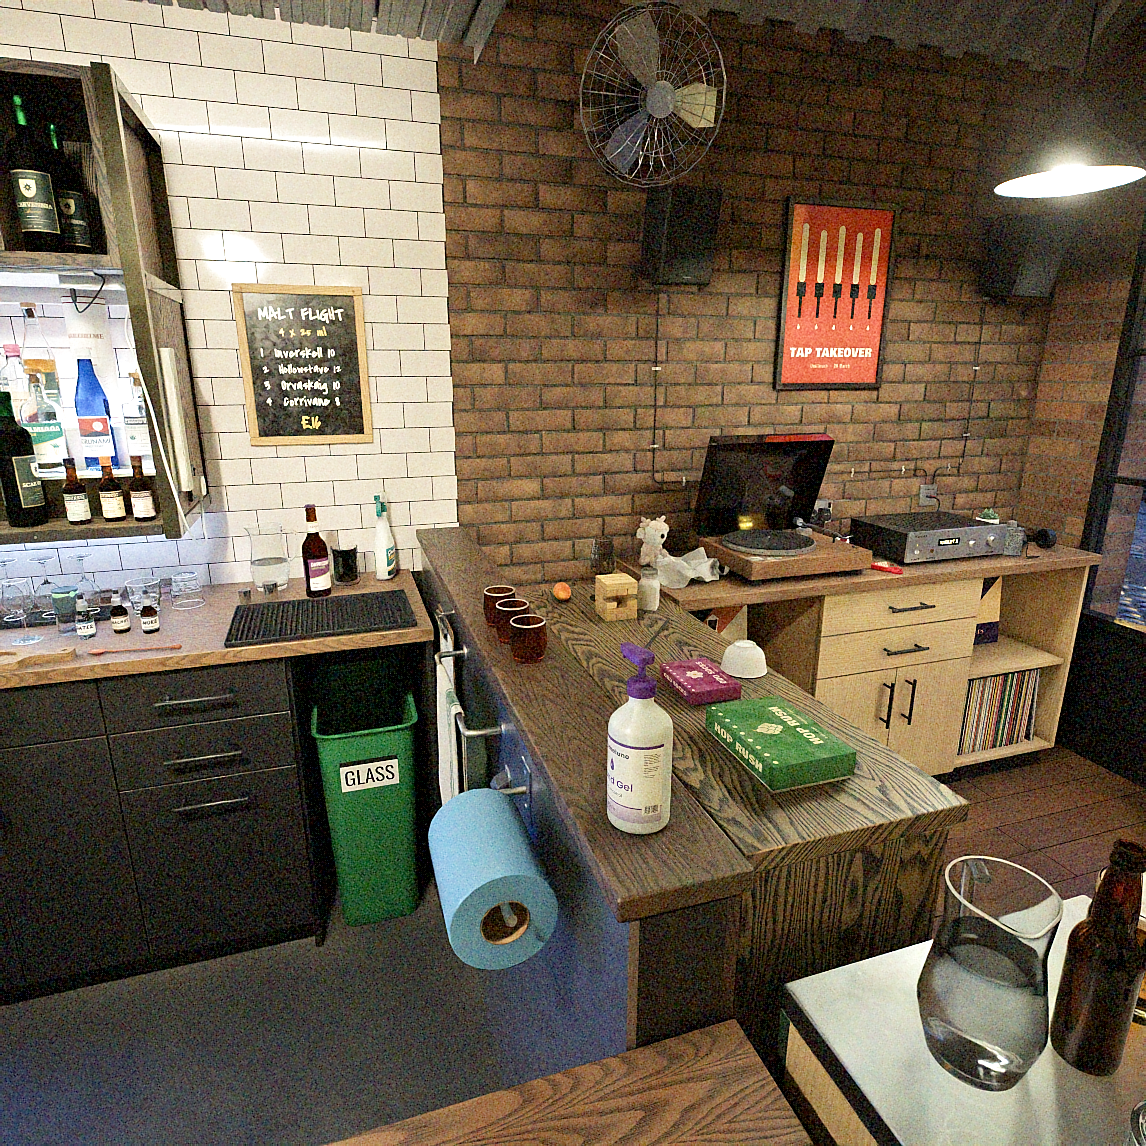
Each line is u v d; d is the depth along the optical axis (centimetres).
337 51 195.0
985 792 273.3
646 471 255.7
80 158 182.9
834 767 98.5
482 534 242.5
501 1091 71.4
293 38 191.2
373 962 195.3
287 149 197.2
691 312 245.2
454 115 207.7
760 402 262.2
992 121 262.1
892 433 283.8
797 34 232.2
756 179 240.3
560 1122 68.4
